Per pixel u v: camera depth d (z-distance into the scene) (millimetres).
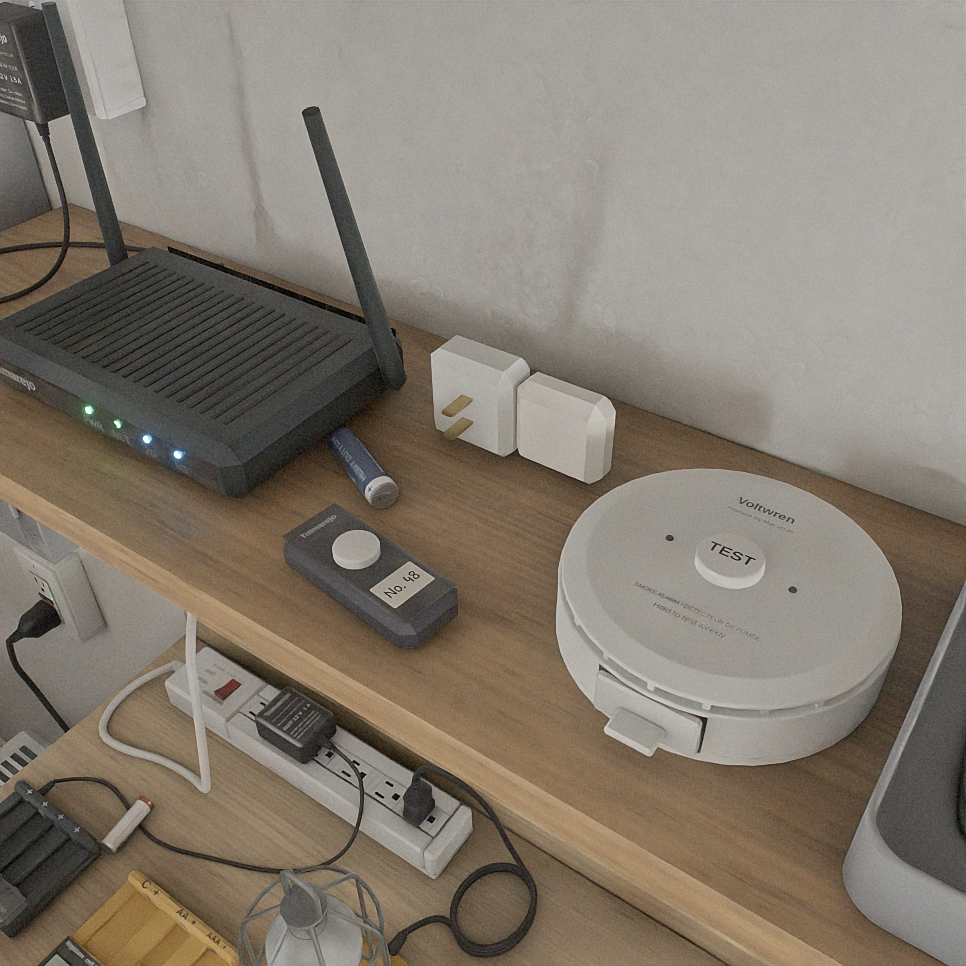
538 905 759
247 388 452
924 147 356
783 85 372
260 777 850
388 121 493
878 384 416
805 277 409
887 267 387
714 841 311
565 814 322
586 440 423
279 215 579
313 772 816
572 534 375
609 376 500
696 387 472
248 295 519
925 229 371
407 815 774
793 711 317
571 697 356
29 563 1075
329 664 369
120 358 472
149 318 502
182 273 539
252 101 541
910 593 394
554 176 454
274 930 591
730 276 429
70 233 657
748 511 379
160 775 852
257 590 399
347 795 799
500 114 453
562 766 333
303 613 389
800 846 310
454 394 454
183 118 582
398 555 389
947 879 297
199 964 717
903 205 371
